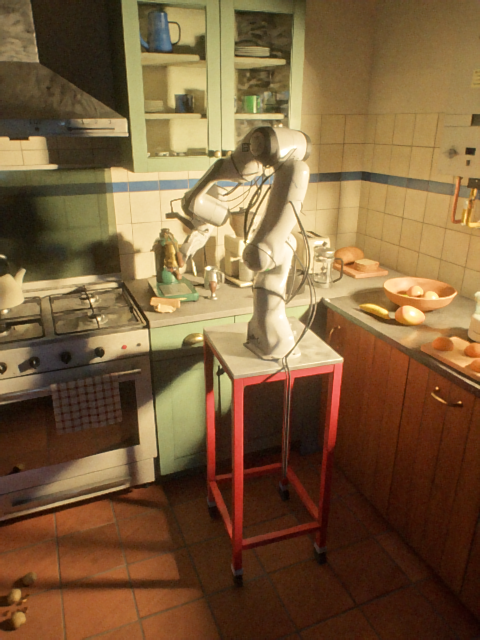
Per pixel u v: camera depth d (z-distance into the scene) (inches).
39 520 86.15
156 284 90.53
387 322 77.50
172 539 82.19
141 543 81.42
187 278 99.58
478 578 63.76
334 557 78.69
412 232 99.05
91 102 71.45
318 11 94.93
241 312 83.79
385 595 72.45
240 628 67.68
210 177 65.39
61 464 81.73
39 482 81.36
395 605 70.92
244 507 88.96
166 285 89.43
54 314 84.06
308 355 64.83
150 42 79.16
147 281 97.75
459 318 79.02
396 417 74.74
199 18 86.43
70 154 87.31
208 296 88.03
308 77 98.78
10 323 76.31
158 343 80.78
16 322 76.60
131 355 79.83
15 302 82.68
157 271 90.89
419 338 71.75
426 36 88.53
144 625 68.15
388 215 105.02
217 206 69.61
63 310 85.84
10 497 80.32
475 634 66.82
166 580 74.84
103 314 84.01
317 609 70.30
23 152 84.44
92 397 76.74
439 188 90.85
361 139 108.23
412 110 94.27
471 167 76.62
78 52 82.33
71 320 81.49
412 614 69.61
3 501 80.09
